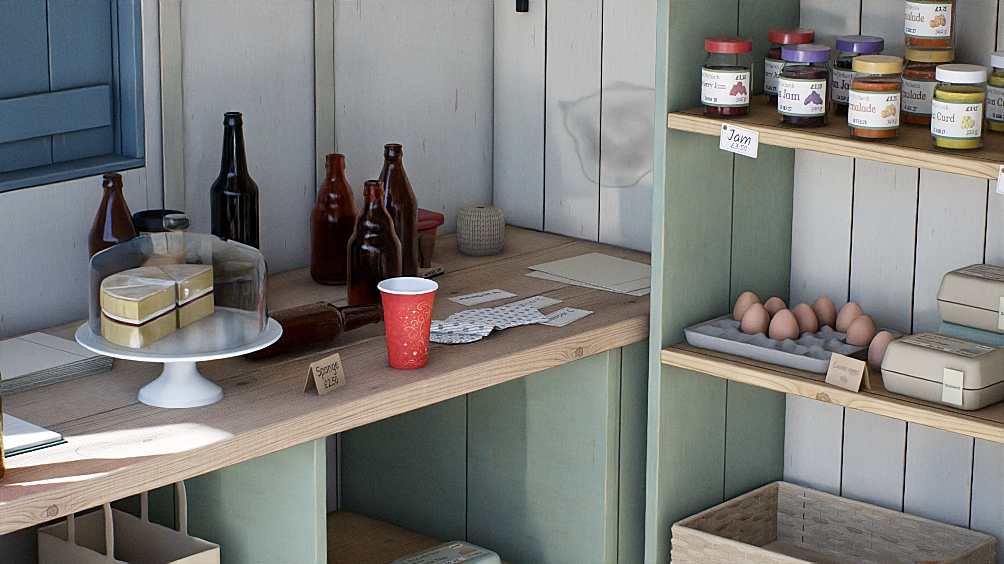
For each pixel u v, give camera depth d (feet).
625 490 11.964
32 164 11.422
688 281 11.722
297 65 12.362
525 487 12.185
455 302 11.930
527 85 13.307
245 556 10.719
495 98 13.477
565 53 13.093
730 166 11.822
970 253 11.628
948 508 11.959
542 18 13.154
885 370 10.933
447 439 12.490
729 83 11.200
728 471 12.230
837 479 12.370
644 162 12.859
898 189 11.833
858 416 12.219
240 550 10.734
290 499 10.456
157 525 10.748
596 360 11.730
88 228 11.534
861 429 12.220
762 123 11.137
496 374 10.989
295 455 10.387
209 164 12.032
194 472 9.718
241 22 12.035
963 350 10.798
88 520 10.876
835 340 11.507
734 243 11.950
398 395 10.530
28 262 11.305
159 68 11.683
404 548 12.511
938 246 11.740
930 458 11.979
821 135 10.862
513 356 11.056
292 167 12.452
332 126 12.578
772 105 11.597
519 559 12.298
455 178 13.377
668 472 11.855
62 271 11.461
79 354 10.717
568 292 12.138
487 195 13.595
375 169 12.902
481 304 11.897
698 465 12.031
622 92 12.876
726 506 12.119
